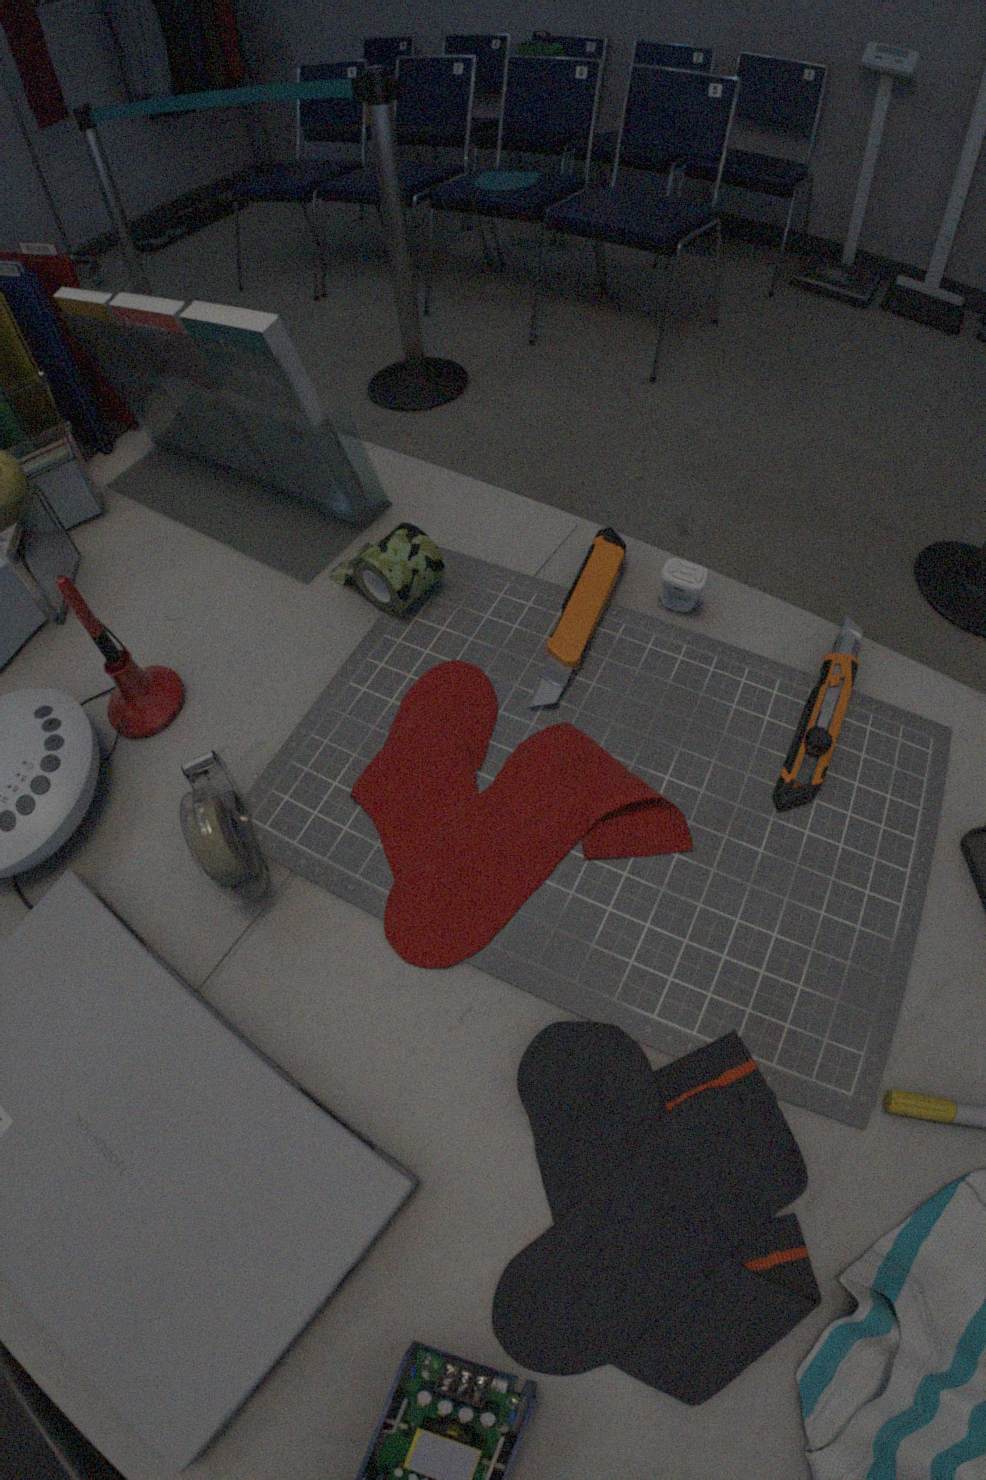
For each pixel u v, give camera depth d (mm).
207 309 468
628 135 1947
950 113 1978
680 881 436
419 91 2199
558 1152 347
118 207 2174
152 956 401
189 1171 326
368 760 497
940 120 2020
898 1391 241
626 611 565
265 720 523
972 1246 289
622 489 1785
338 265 2804
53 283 630
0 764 441
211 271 2927
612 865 445
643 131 1915
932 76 1912
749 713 505
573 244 2814
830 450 1875
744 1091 352
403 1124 361
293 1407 267
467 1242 322
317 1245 306
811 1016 380
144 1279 290
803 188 2549
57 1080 352
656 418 1971
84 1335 268
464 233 2951
